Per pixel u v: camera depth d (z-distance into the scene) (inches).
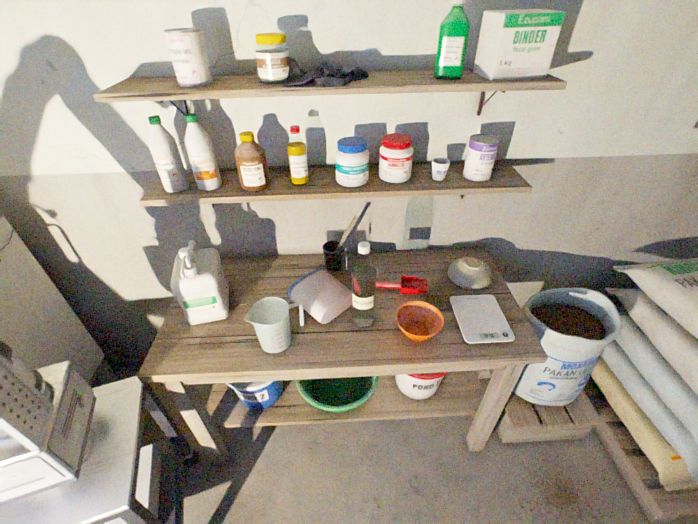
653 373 54.75
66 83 44.13
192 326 49.68
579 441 65.22
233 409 61.56
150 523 40.19
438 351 45.81
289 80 39.72
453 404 61.76
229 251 61.45
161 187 48.31
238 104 46.66
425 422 68.48
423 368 44.98
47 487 35.26
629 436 61.28
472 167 47.60
